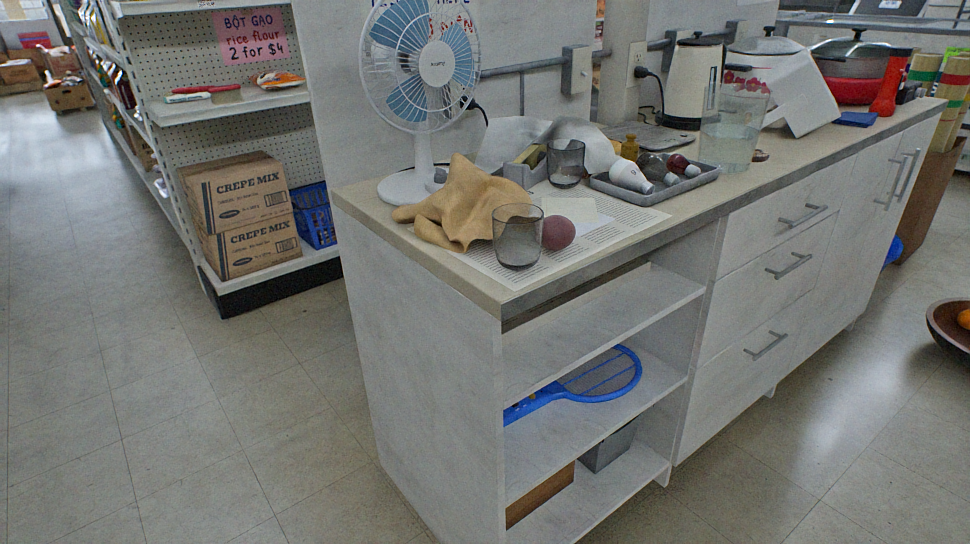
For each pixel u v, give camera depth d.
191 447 1.753
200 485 1.623
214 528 1.496
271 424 1.829
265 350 2.183
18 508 1.574
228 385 2.008
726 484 1.562
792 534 1.423
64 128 5.463
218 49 2.225
